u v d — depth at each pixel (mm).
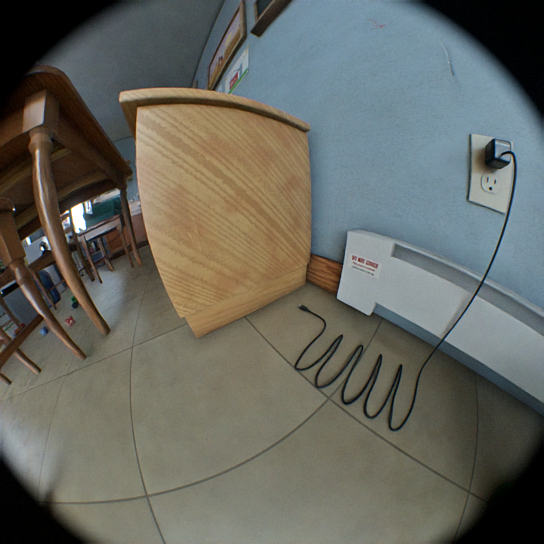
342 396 141
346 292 272
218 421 123
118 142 768
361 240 208
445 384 76
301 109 181
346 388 153
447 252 108
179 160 120
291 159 218
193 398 149
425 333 168
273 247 285
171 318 312
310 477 52
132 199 1491
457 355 93
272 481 52
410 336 194
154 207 131
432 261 137
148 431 79
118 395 107
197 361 212
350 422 105
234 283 261
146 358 197
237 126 134
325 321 284
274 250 289
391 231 194
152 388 146
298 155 222
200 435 99
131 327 268
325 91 109
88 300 175
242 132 144
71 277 123
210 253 211
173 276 185
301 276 389
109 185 395
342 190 243
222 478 51
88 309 173
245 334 271
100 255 1458
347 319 280
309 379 179
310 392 160
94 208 490
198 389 164
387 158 131
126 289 474
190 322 236
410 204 141
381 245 179
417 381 111
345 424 105
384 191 171
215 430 110
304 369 193
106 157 204
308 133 218
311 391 161
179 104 67
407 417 74
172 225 158
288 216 276
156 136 81
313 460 71
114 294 437
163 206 138
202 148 129
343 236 293
